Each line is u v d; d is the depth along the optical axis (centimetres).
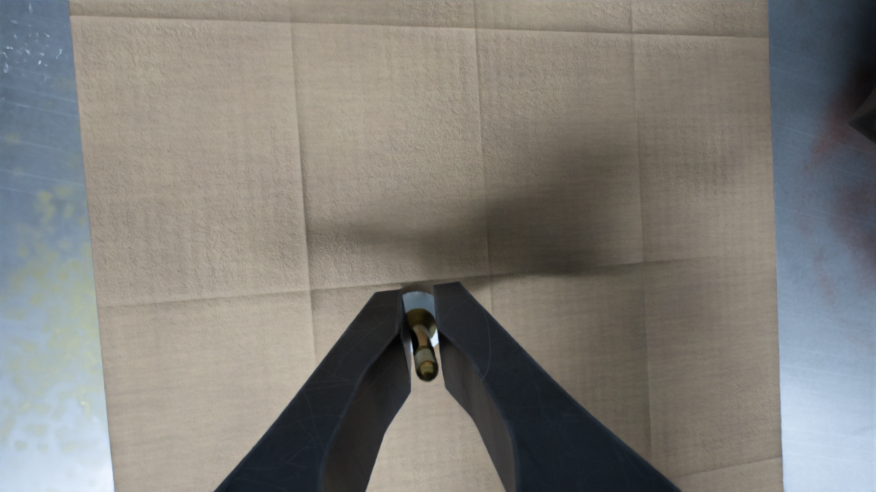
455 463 12.9
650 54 13.9
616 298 13.8
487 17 12.8
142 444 11.2
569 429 5.5
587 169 13.5
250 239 11.6
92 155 10.9
